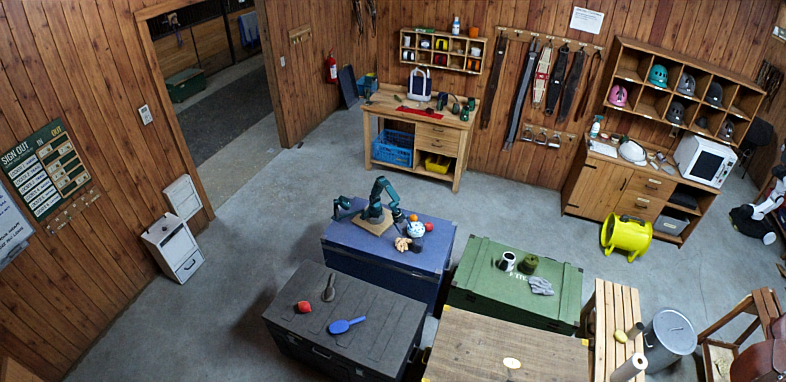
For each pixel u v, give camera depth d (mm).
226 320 2632
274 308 2076
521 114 3490
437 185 3966
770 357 1269
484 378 1680
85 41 1804
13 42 1336
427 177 4084
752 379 1303
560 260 3077
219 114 5522
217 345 2455
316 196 3833
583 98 3034
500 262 2385
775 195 2840
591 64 2807
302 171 4201
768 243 2988
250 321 2635
